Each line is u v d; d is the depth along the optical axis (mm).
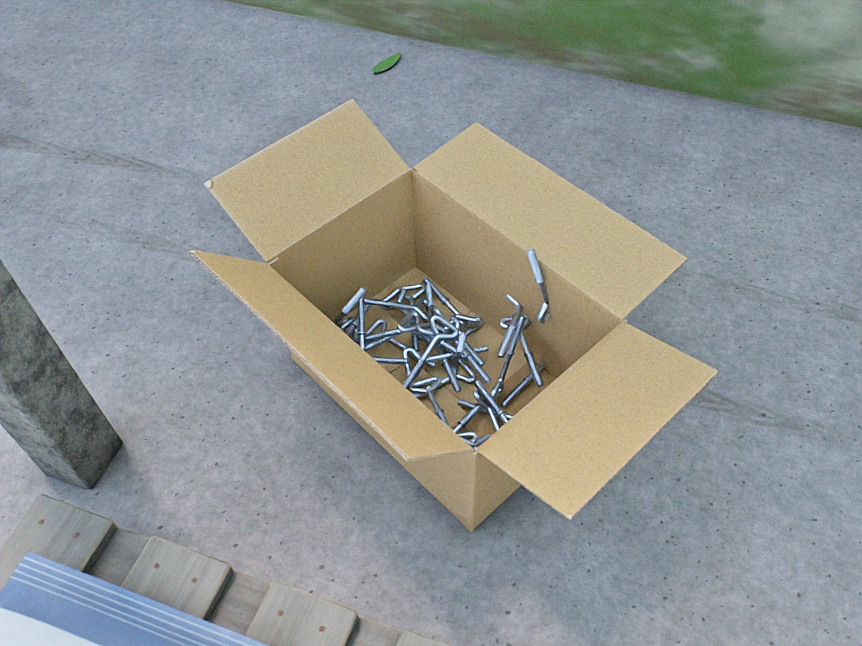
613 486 1070
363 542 1026
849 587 984
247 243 1347
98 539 885
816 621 959
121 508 1057
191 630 791
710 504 1052
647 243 1032
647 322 1237
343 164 1109
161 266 1317
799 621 960
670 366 904
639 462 1091
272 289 954
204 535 1033
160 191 1426
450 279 1241
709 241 1339
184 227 1371
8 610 762
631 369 910
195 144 1503
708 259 1314
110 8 1788
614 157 1469
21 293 853
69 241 1354
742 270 1299
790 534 1026
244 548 1022
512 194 1096
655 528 1033
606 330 1007
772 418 1131
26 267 1319
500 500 1038
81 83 1621
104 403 1157
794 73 1471
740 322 1235
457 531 1033
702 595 980
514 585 990
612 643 947
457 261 1191
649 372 902
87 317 1254
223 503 1060
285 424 1133
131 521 1046
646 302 1261
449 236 1166
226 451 1108
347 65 1649
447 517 1045
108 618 783
